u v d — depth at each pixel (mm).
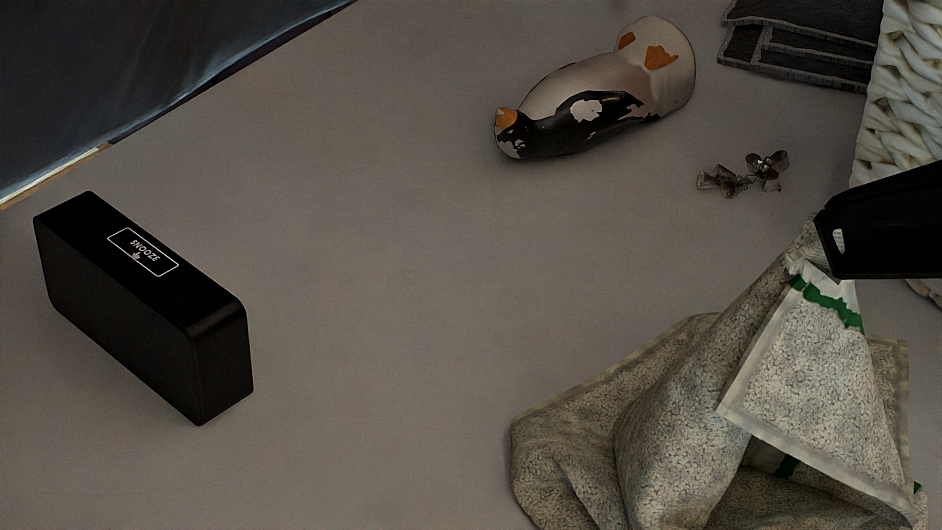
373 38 986
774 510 620
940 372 735
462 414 700
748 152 890
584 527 634
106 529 635
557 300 771
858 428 567
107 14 830
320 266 787
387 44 980
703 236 820
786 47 971
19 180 831
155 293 664
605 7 1032
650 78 876
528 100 855
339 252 797
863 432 569
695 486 570
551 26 1007
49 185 838
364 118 906
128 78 867
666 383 586
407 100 924
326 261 790
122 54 854
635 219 831
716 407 546
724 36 1004
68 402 697
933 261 502
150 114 897
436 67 958
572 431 677
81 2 810
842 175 873
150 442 678
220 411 685
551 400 703
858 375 561
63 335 735
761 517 614
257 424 689
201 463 668
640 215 834
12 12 773
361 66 956
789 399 551
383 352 733
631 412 630
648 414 590
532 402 708
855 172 793
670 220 831
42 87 814
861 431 568
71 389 704
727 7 1038
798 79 959
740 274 794
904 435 689
